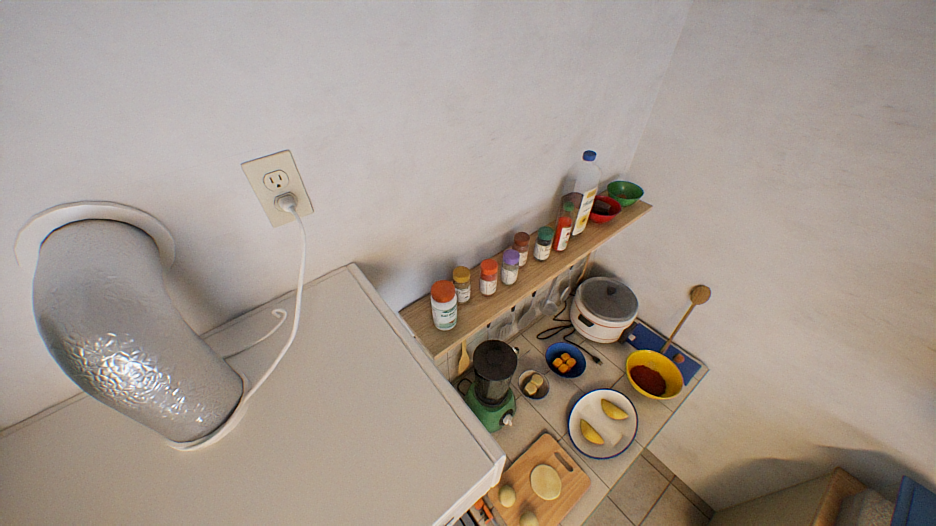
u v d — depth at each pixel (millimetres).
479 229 902
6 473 425
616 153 1153
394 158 614
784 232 991
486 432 442
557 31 685
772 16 821
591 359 1408
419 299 904
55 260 340
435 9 511
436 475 408
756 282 1110
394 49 507
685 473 1794
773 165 944
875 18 706
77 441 451
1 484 417
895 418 977
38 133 338
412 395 481
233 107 425
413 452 427
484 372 998
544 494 1053
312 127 496
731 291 1187
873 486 1101
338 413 466
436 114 617
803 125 862
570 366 1341
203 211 469
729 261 1148
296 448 435
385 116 557
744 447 1429
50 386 472
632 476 1862
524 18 619
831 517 1056
